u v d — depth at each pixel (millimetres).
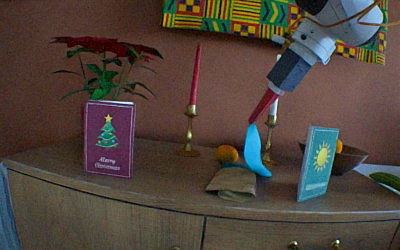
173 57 745
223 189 374
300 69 432
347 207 347
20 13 738
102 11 730
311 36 377
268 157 624
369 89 725
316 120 752
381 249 341
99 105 362
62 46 754
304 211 332
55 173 345
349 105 738
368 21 264
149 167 473
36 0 728
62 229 363
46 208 359
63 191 350
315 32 371
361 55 639
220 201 350
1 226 573
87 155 373
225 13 632
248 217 335
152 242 354
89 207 351
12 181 357
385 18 601
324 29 361
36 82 779
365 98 731
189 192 372
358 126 747
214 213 336
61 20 739
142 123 781
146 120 779
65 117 793
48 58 763
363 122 744
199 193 373
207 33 729
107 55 753
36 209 361
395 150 751
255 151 532
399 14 670
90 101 359
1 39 758
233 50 734
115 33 741
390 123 738
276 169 573
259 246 346
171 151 642
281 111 754
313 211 332
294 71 423
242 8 624
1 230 576
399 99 722
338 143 566
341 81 728
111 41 390
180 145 738
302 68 434
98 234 358
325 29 360
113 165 381
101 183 348
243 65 739
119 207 347
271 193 403
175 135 782
